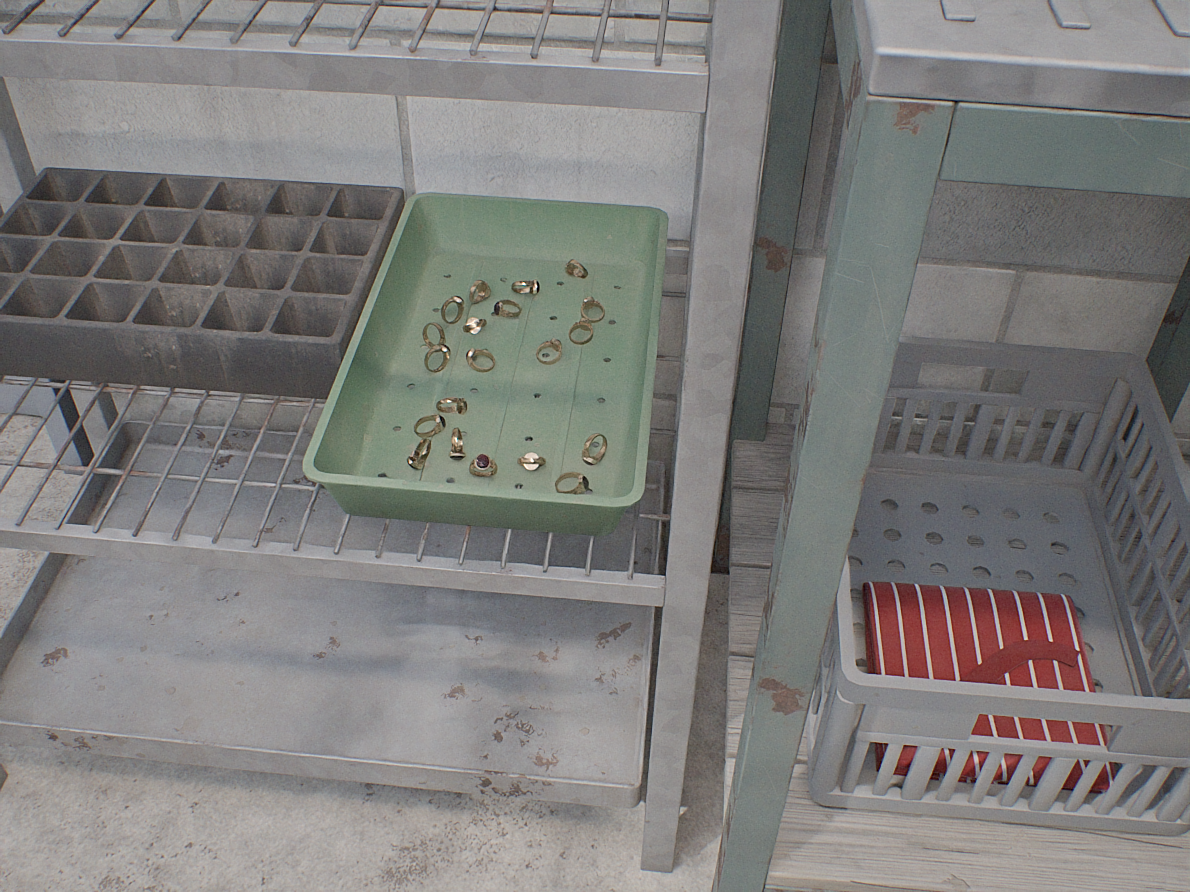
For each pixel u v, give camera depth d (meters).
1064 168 0.465
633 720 1.107
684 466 0.738
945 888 0.879
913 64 0.443
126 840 1.121
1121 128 0.451
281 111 1.100
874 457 1.188
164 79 0.589
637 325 1.021
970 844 0.905
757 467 1.207
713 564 1.381
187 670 1.141
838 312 0.525
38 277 0.972
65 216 1.061
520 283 1.036
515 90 0.575
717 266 0.634
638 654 1.162
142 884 1.089
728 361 0.677
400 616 1.193
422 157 1.120
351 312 0.941
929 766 0.870
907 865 0.892
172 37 0.577
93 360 0.949
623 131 1.080
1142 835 0.911
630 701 1.122
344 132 1.108
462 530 1.280
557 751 1.081
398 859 1.112
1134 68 0.435
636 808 1.154
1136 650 1.017
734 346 0.670
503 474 0.889
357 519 1.290
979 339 1.198
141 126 1.125
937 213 1.105
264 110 1.101
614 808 1.154
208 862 1.106
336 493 0.833
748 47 0.548
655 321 0.946
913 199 0.482
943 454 1.183
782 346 1.231
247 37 1.052
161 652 1.156
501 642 1.171
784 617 0.674
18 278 0.971
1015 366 1.092
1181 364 1.113
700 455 0.730
